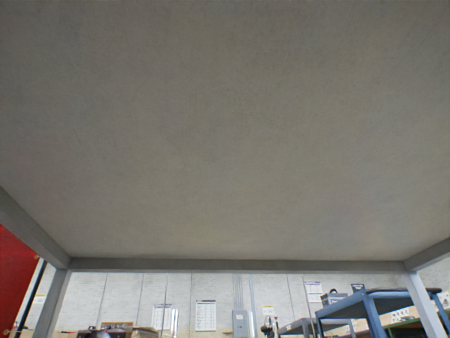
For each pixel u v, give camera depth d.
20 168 0.620
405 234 0.984
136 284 7.627
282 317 7.515
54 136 0.540
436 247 1.066
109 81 0.443
